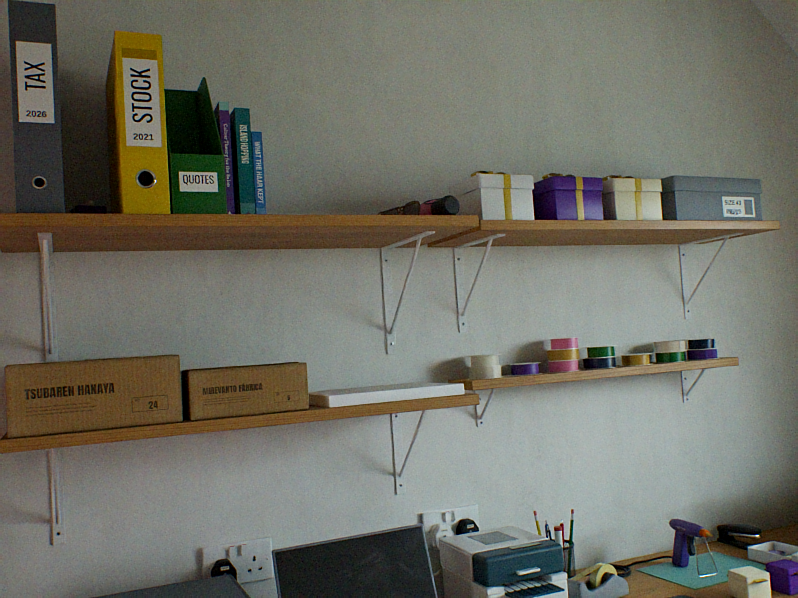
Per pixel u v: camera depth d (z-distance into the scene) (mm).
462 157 1941
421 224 1538
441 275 1894
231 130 1523
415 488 1827
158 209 1356
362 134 1841
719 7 2316
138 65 1361
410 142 1888
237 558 1649
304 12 1807
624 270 2109
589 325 2052
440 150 1918
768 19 2388
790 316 2336
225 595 1429
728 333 2237
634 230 1822
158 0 1679
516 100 2015
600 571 1727
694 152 2237
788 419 2303
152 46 1373
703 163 2247
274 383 1470
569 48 2092
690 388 2136
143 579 1583
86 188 1595
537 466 1960
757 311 2286
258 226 1413
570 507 1988
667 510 2107
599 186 1795
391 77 1881
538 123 2036
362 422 1789
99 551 1555
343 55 1837
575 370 1913
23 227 1270
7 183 1539
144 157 1354
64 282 1566
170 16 1687
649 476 2092
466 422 1891
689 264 2199
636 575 1877
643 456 2089
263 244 1649
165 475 1614
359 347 1799
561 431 1995
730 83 2311
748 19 2359
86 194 1594
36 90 1308
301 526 1716
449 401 1589
